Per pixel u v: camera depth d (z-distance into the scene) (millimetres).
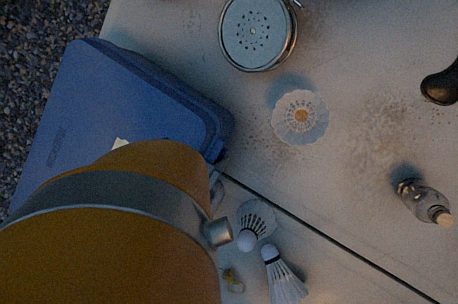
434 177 369
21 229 70
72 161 355
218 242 96
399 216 388
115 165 96
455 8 336
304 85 392
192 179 119
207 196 123
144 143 138
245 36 358
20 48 1414
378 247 402
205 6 409
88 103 335
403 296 405
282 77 397
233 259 464
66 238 65
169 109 309
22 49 1406
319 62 382
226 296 479
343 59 374
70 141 350
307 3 374
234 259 464
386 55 361
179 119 308
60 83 340
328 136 395
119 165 96
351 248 414
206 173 140
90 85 330
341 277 423
